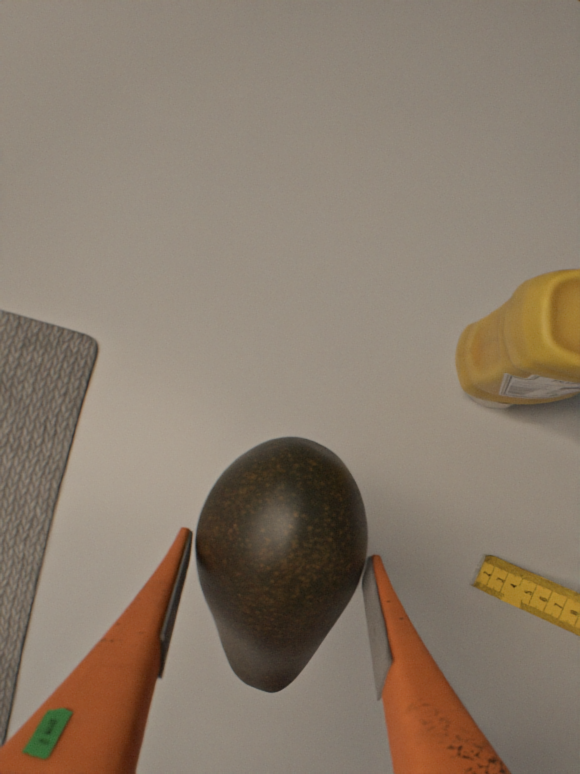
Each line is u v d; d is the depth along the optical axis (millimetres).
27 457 330
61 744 133
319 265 356
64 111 310
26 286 320
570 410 404
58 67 305
